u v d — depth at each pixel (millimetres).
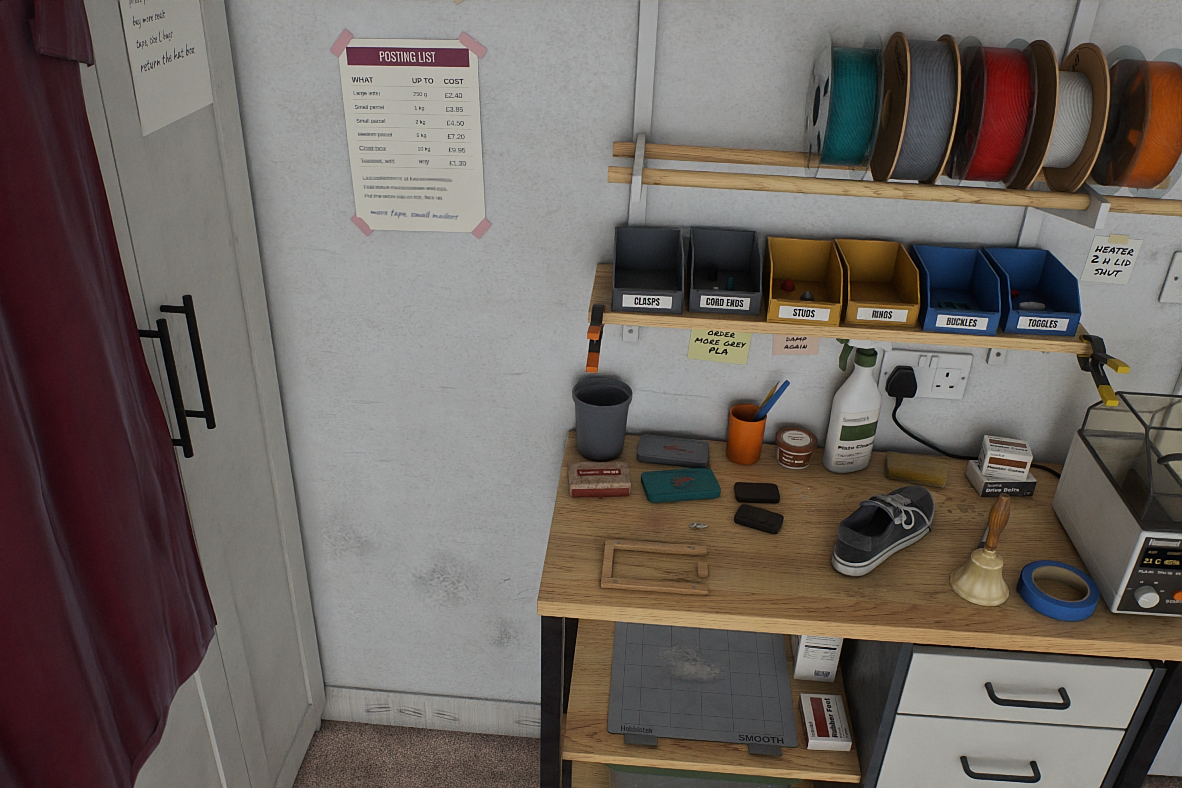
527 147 1480
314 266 1606
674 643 1748
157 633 1153
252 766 1673
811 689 1663
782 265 1495
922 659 1351
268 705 1756
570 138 1469
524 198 1521
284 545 1778
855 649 1610
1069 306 1385
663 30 1381
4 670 877
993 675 1357
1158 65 1225
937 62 1211
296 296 1637
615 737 1561
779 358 1625
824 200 1486
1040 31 1342
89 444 985
